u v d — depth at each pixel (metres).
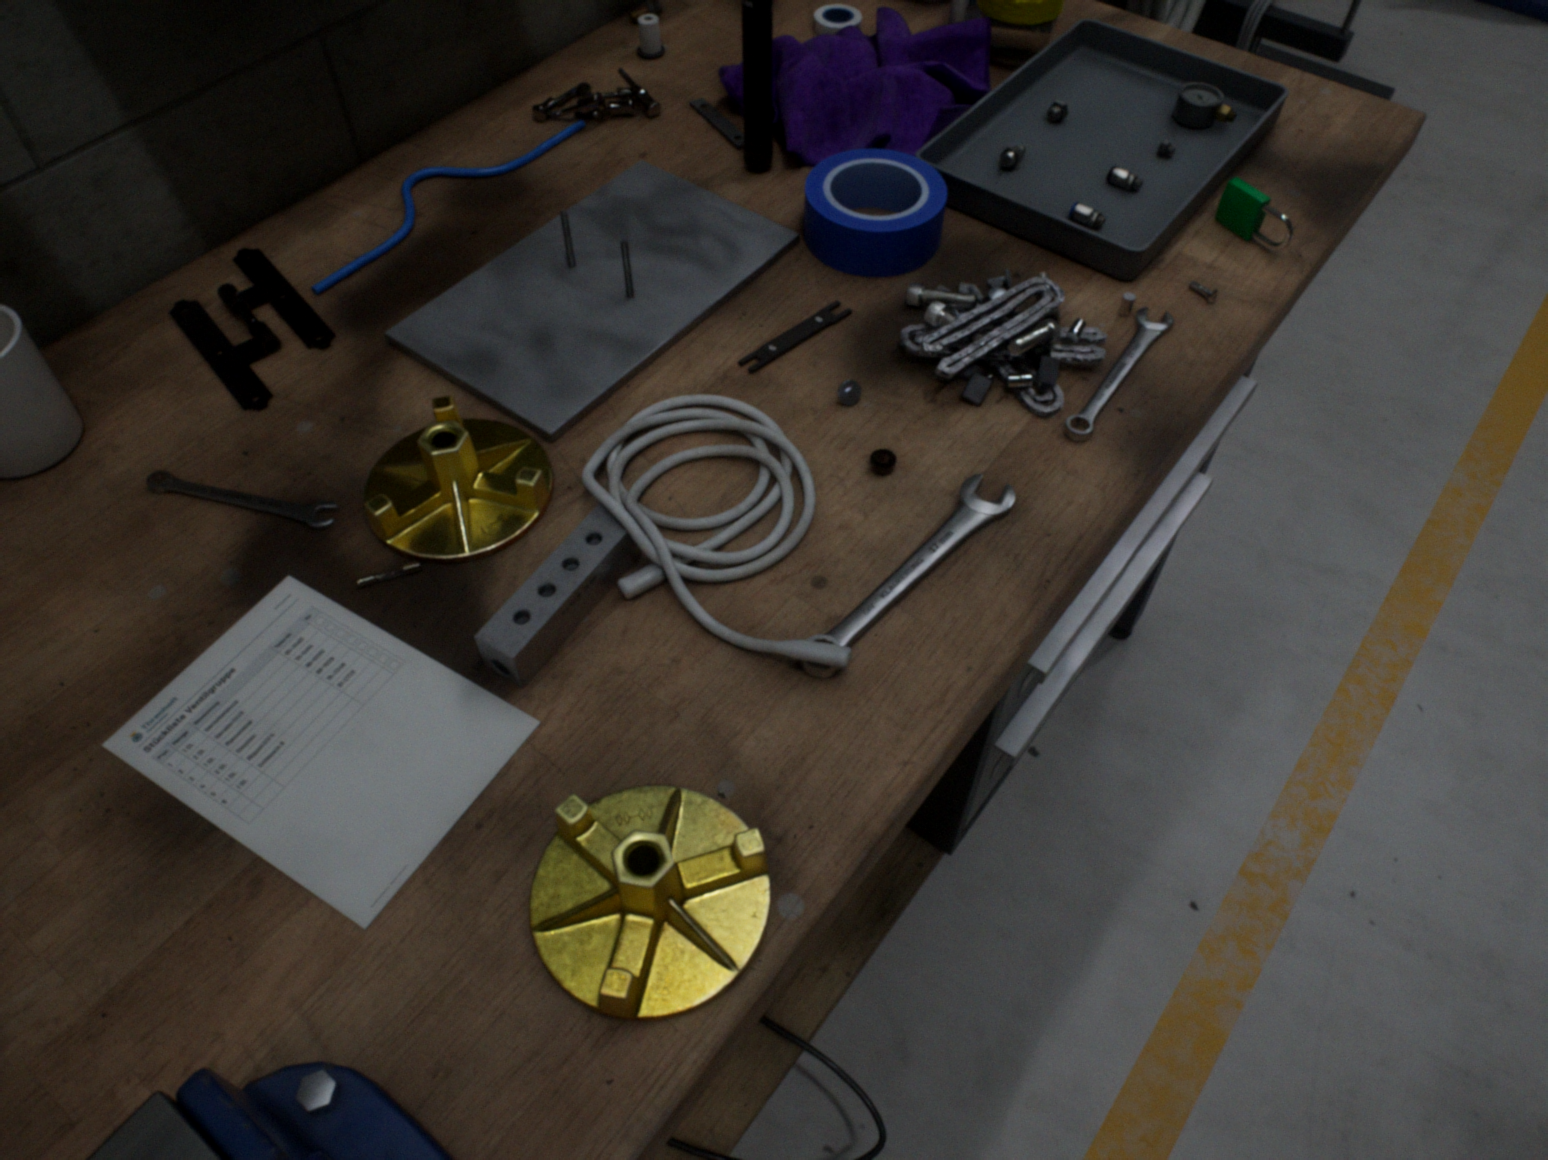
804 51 1.027
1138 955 1.478
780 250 0.943
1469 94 2.795
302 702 0.682
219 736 0.667
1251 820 1.597
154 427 0.823
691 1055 0.562
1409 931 1.501
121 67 0.823
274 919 0.601
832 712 0.683
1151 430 0.831
